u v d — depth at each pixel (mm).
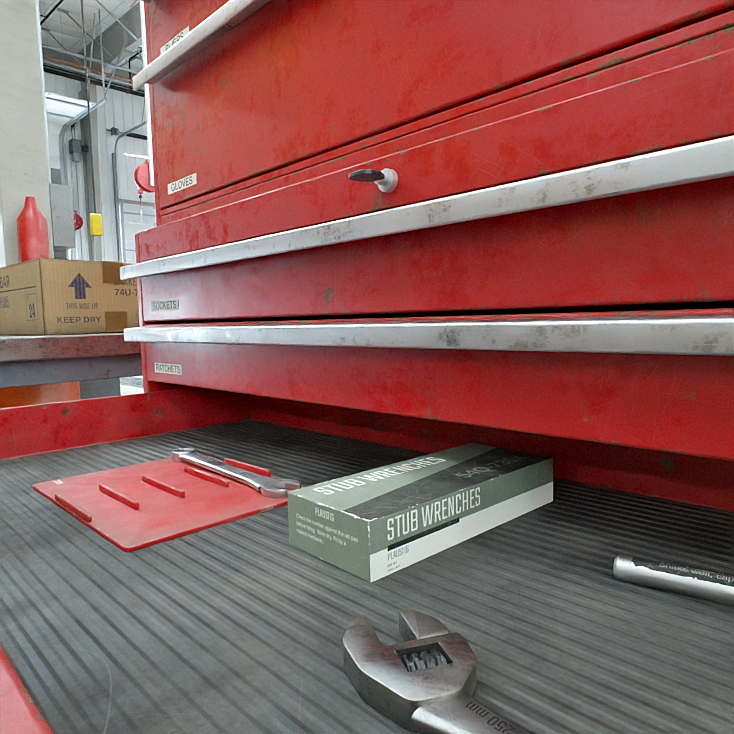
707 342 291
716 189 311
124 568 387
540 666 267
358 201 512
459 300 438
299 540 412
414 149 461
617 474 532
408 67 492
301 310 579
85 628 311
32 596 350
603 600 327
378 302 501
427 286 460
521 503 470
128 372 1235
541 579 355
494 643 287
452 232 438
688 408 329
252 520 474
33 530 464
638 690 248
